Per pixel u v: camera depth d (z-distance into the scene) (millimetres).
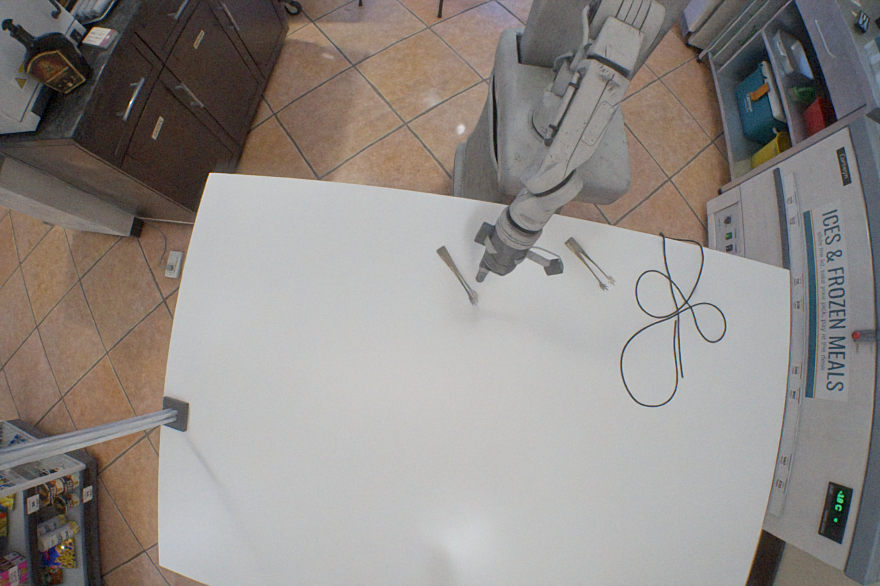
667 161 1485
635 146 1493
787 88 1016
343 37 1572
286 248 649
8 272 1401
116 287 1392
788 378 852
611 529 575
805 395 772
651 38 292
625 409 609
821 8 753
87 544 1091
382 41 1566
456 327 630
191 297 635
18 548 826
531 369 620
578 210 1444
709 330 629
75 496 1111
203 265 644
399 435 603
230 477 587
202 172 1168
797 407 790
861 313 627
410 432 604
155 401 1322
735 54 1272
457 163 1234
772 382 612
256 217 657
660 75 1561
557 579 561
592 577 560
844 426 619
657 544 567
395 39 1568
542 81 698
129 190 957
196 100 976
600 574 560
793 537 664
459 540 575
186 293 636
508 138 693
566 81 514
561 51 661
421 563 568
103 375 1333
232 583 553
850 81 702
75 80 579
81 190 948
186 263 644
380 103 1511
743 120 1368
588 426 605
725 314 634
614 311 634
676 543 566
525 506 584
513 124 687
